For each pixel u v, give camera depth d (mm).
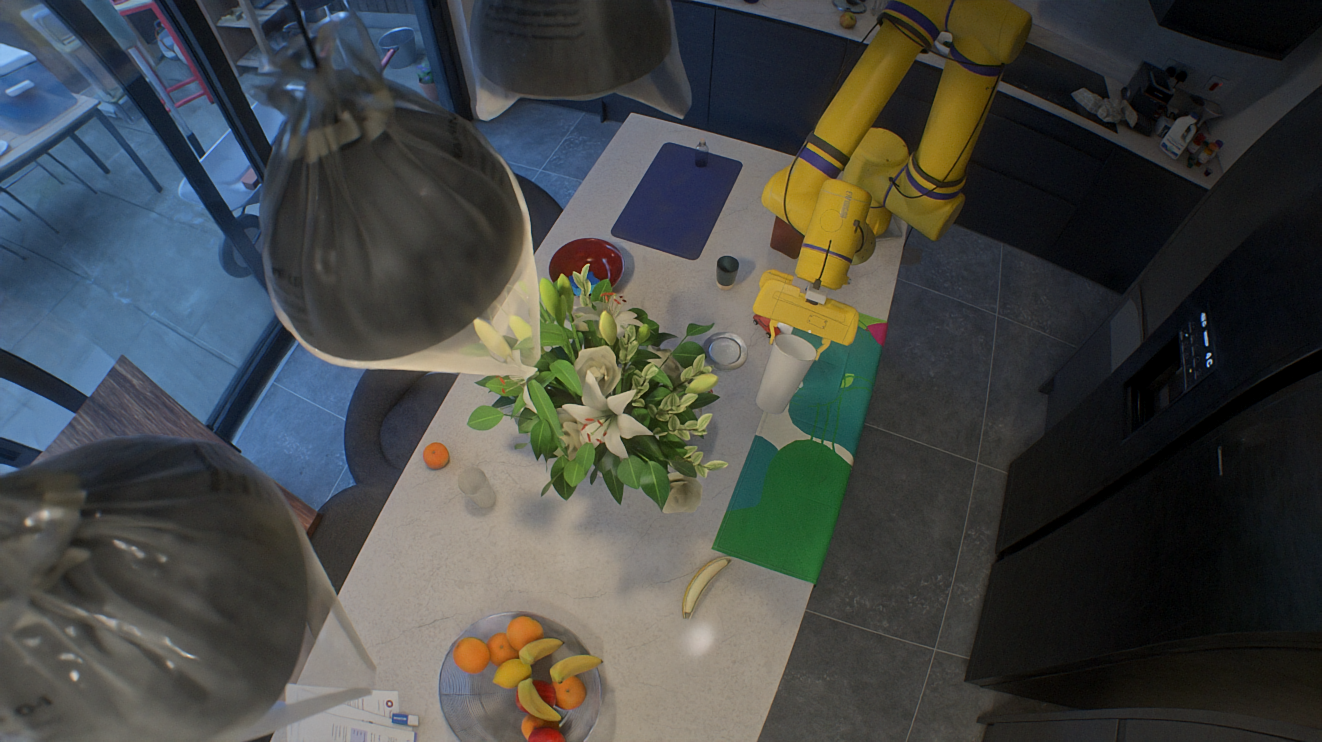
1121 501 1411
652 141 2025
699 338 1653
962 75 1180
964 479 2419
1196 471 1106
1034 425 2536
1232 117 2163
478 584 1334
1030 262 2996
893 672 2051
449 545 1376
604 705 1212
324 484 2378
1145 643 1064
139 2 2967
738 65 2795
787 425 1533
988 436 2513
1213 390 1122
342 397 2576
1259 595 823
